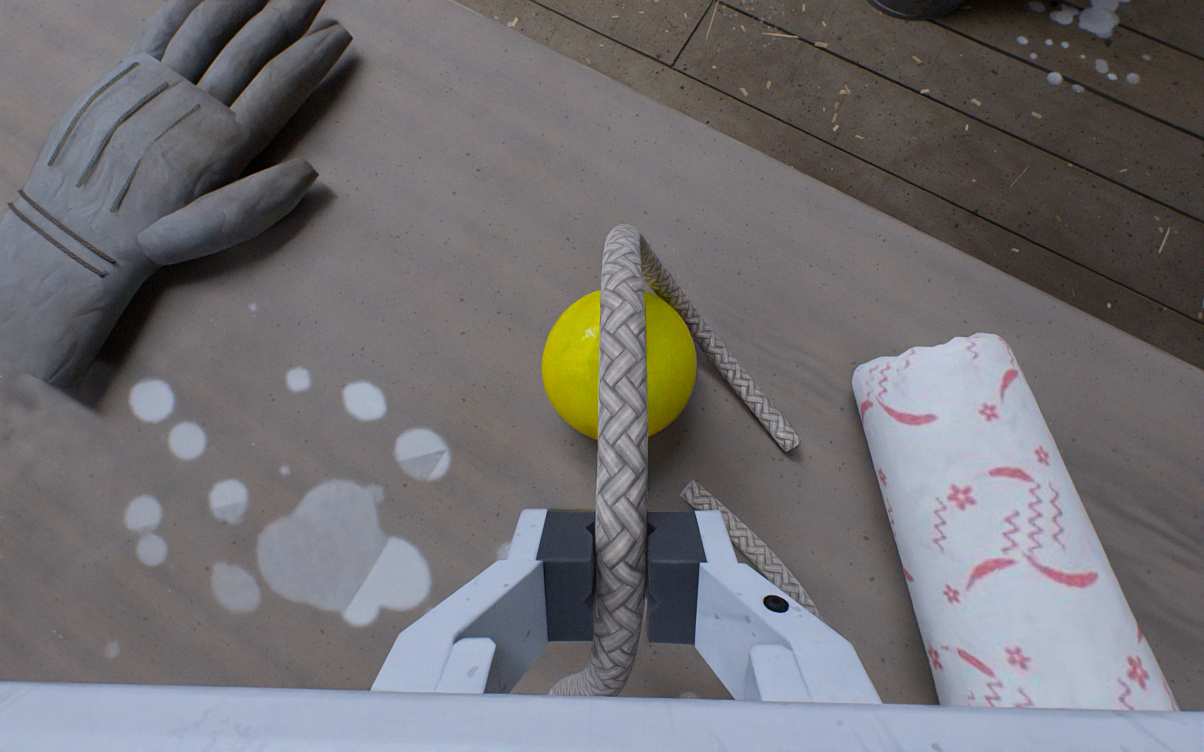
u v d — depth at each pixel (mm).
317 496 241
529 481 236
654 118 258
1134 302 961
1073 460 221
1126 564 214
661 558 84
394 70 273
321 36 255
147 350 259
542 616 86
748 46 1094
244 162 254
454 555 233
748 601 73
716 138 254
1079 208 994
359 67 275
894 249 240
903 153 1035
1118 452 220
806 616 70
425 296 253
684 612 86
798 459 229
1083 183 1001
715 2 1115
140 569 242
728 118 1072
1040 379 227
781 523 225
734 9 1112
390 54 274
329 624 232
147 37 258
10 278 235
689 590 85
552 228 253
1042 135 1020
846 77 1068
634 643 98
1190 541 213
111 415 255
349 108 271
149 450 251
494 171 260
